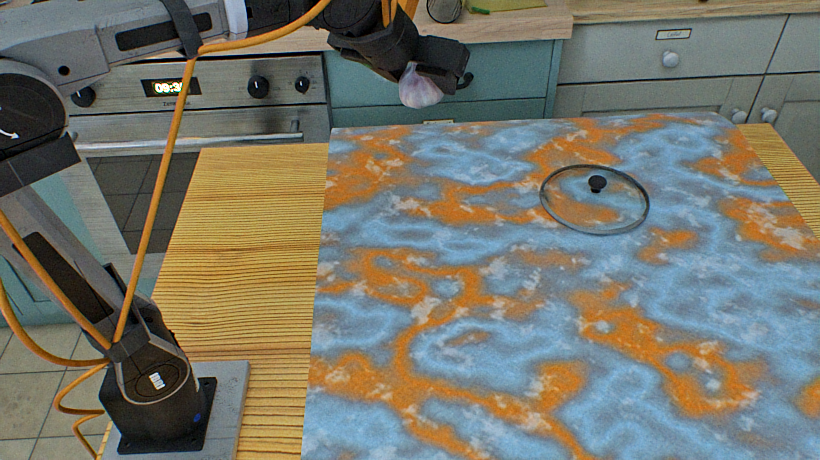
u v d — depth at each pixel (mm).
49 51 393
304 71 1219
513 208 946
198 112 1272
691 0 1348
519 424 688
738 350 750
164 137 1309
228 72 1214
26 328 1833
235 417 692
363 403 713
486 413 699
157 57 1186
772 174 990
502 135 1082
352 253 887
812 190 960
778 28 1386
